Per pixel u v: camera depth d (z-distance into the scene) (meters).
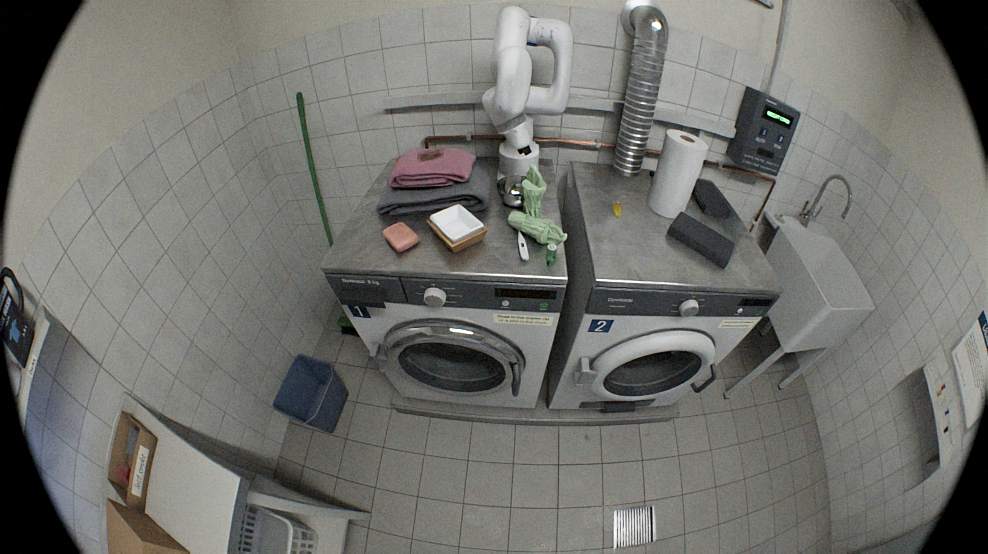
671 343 0.764
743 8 0.535
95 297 0.310
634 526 0.990
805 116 0.733
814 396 1.203
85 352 0.247
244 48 0.712
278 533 0.740
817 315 0.771
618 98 0.898
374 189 0.921
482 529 1.026
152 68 0.349
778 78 0.672
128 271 0.450
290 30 0.708
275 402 1.116
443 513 1.070
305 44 0.758
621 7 0.666
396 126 1.032
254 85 0.842
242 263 1.022
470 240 0.704
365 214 0.829
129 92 0.296
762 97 0.679
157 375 0.547
